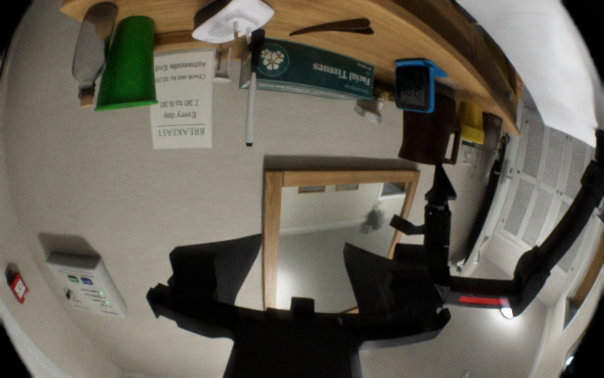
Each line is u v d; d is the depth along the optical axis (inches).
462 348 39.28
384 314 3.09
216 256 3.67
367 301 4.31
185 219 19.39
